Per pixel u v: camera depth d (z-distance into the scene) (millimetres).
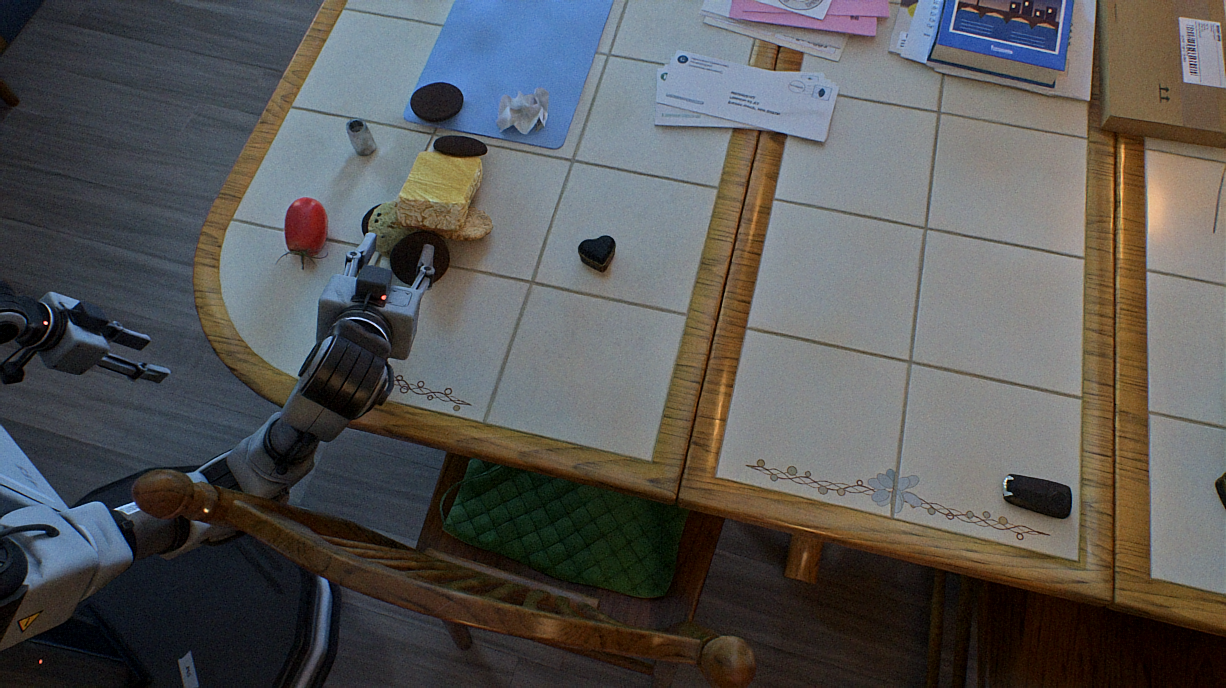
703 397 1055
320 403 842
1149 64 1233
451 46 1310
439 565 857
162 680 1397
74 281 2035
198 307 1123
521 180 1202
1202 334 1079
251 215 1185
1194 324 1085
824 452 1021
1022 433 1027
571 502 1307
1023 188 1180
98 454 1845
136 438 1859
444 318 1109
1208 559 958
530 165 1213
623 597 1250
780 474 1011
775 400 1051
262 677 1396
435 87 1254
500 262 1144
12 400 1904
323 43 1322
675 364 1077
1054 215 1160
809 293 1115
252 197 1198
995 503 991
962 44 1238
